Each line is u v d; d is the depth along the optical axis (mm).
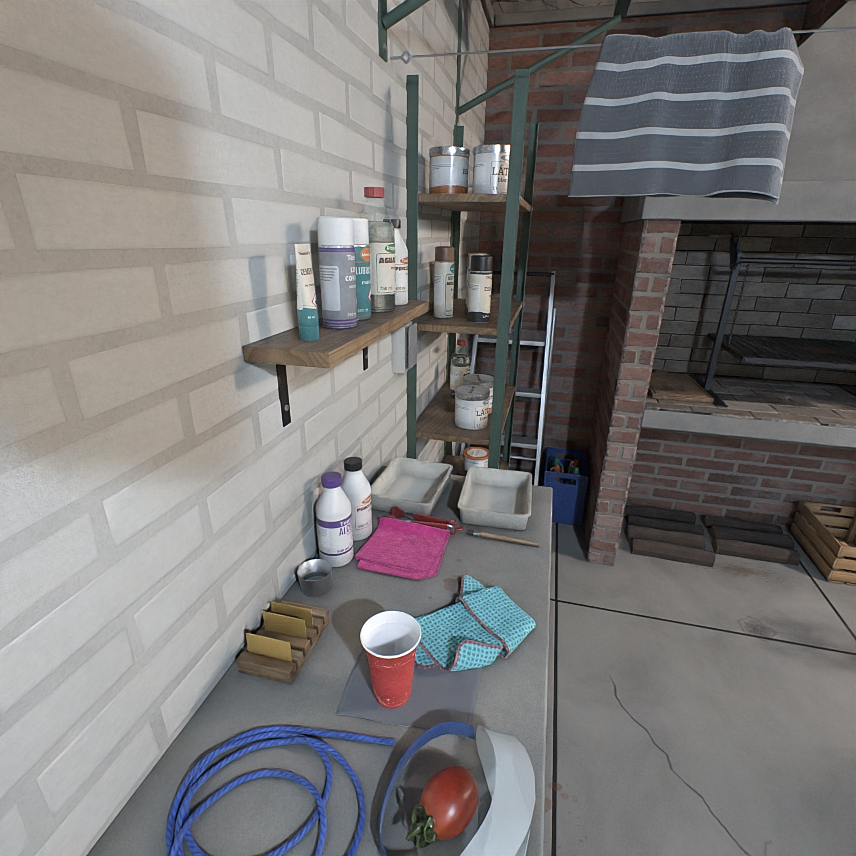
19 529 396
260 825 523
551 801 1331
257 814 533
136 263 479
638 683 1685
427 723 633
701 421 1939
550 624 1932
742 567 2284
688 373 2498
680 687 1672
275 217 701
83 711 472
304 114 749
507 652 726
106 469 470
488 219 2464
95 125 422
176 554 576
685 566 2284
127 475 496
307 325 685
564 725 1536
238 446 673
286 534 836
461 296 2199
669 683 1687
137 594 524
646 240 1759
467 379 1659
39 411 400
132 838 510
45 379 402
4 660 394
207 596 644
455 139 1747
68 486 433
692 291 2318
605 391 2322
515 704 662
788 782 1386
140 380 497
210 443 615
